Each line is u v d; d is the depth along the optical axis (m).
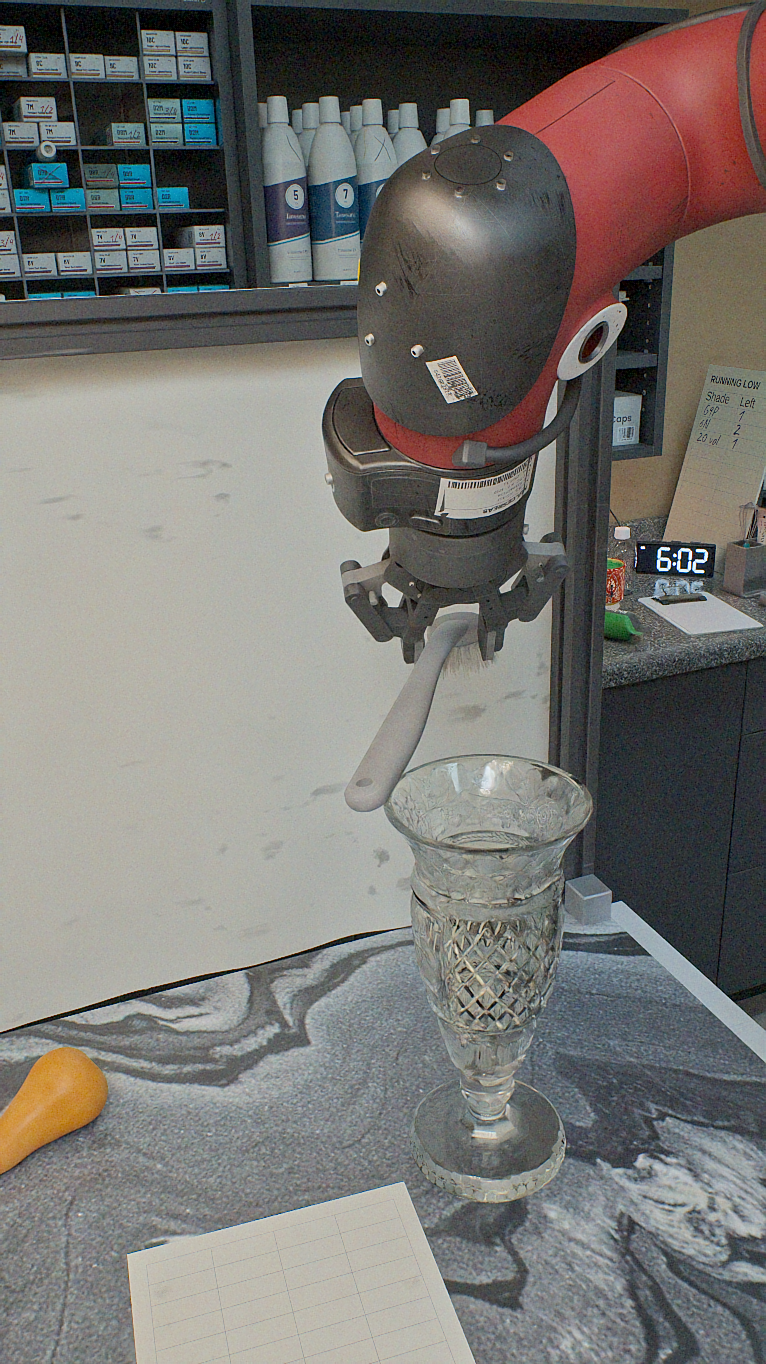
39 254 1.683
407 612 0.682
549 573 0.641
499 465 0.509
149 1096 0.965
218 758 1.042
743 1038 1.014
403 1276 0.788
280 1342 0.743
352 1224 0.831
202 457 0.940
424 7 1.683
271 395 0.948
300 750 1.078
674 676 1.949
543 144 0.428
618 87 0.452
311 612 1.033
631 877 2.076
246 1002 1.081
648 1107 0.934
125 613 0.964
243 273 1.767
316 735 1.080
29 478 0.897
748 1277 0.779
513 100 2.079
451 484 0.516
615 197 0.442
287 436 0.966
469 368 0.444
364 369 0.486
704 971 2.247
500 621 0.678
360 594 0.631
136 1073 0.993
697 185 0.471
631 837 2.041
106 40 1.791
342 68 1.944
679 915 2.162
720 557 2.341
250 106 1.636
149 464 0.926
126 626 0.968
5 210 1.640
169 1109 0.950
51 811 1.002
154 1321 0.761
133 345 0.845
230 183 1.713
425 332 0.435
